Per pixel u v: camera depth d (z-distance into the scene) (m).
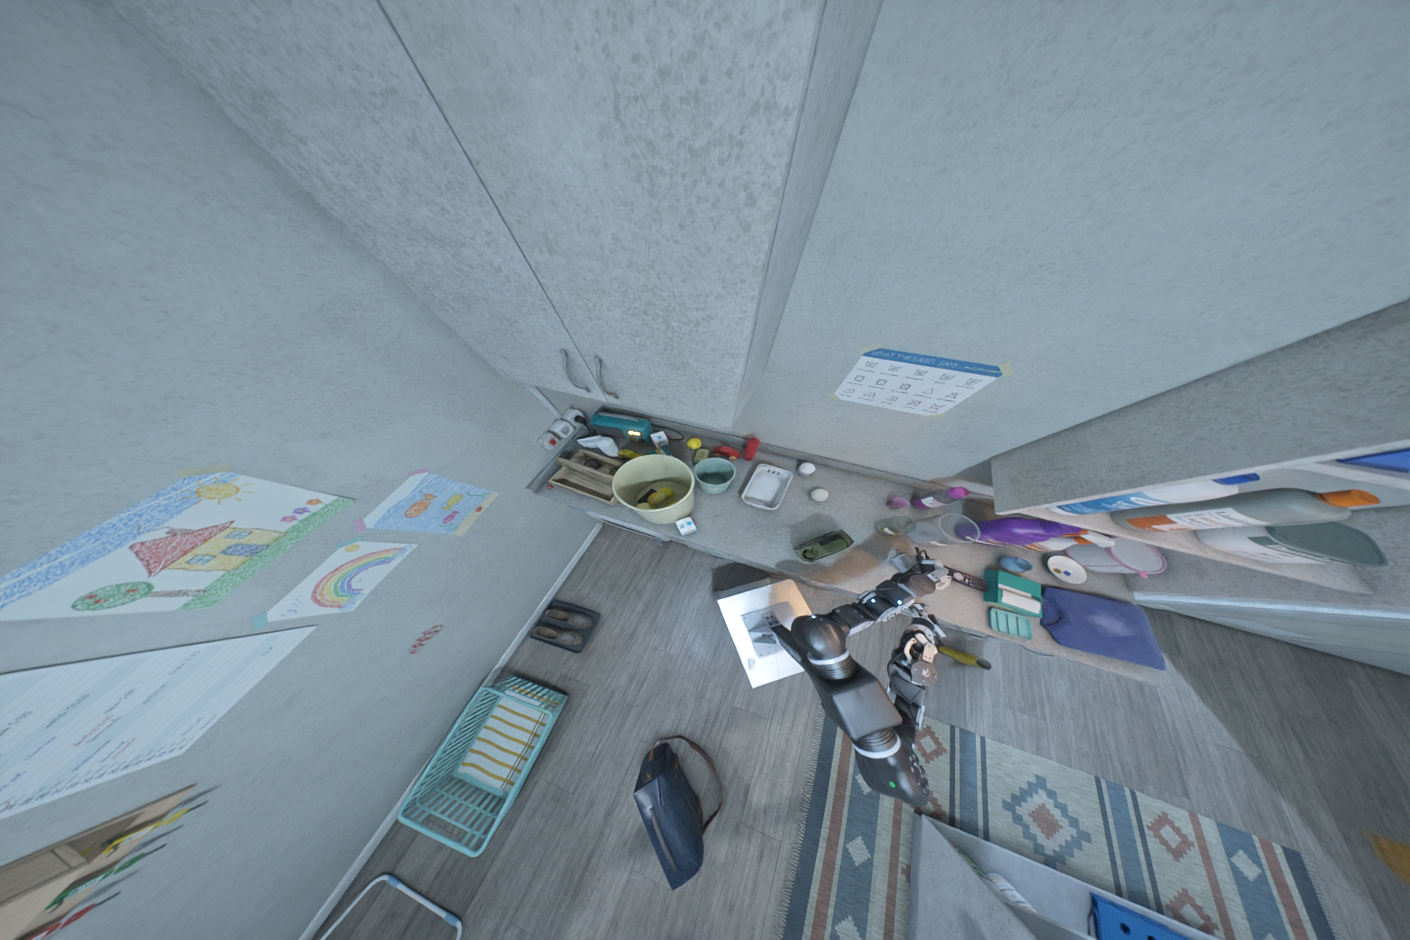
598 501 1.134
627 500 0.974
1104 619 0.855
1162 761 1.323
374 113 0.283
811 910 1.107
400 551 0.766
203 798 0.609
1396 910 1.097
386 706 0.950
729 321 0.388
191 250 0.360
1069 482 0.625
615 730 1.400
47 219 0.290
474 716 1.434
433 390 0.676
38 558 0.354
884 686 1.483
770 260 0.314
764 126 0.214
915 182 0.387
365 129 0.299
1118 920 1.016
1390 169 0.283
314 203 0.425
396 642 0.879
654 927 1.092
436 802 1.275
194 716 0.538
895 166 0.379
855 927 1.085
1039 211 0.378
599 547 1.897
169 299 0.360
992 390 0.651
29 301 0.297
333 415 0.540
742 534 1.054
